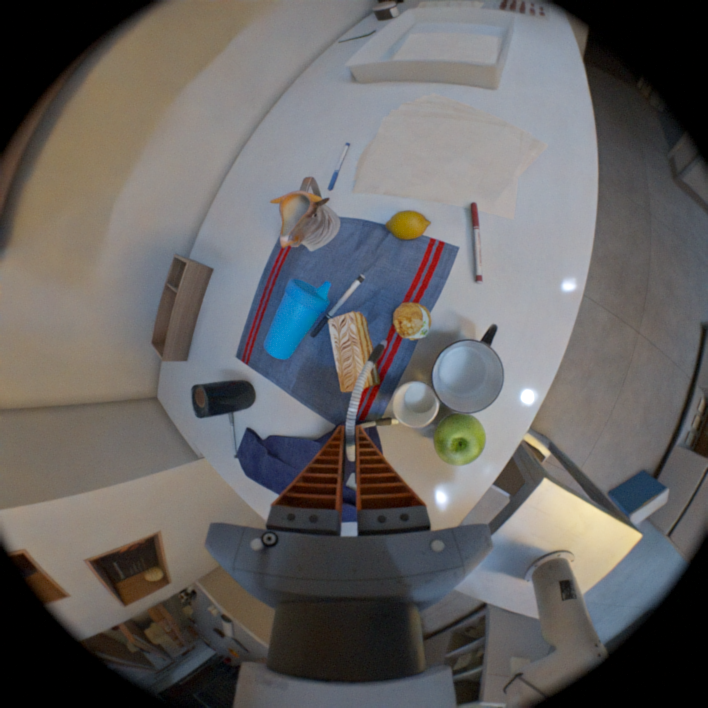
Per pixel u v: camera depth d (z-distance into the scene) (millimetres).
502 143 284
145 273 537
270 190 503
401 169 366
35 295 238
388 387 375
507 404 301
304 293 353
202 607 822
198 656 1425
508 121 275
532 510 309
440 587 55
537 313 285
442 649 749
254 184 532
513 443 293
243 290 517
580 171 227
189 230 602
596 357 840
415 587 57
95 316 434
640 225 630
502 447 300
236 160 588
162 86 243
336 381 412
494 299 313
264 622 727
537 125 249
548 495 300
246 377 504
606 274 798
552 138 241
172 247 580
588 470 806
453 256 336
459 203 327
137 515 406
